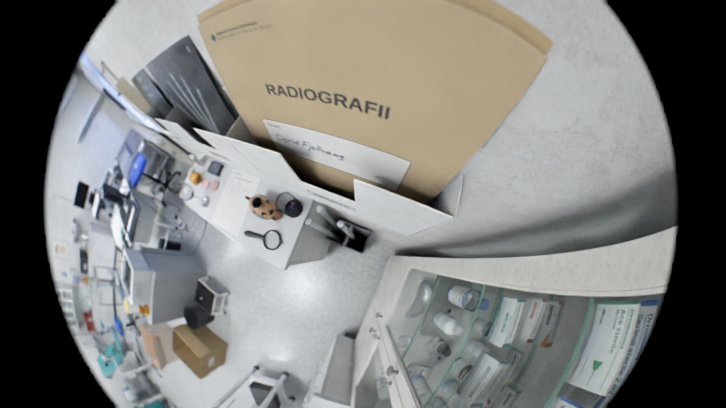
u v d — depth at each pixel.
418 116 0.157
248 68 0.153
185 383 0.835
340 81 0.150
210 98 0.237
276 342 1.275
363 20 0.087
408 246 1.210
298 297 1.417
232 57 0.137
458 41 0.078
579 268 0.083
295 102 0.195
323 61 0.132
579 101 0.053
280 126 0.252
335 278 1.473
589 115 0.052
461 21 0.064
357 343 1.042
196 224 1.569
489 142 0.162
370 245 1.555
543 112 0.090
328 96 0.172
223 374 1.061
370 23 0.089
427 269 0.550
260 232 0.684
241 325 1.297
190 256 1.442
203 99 0.244
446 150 0.180
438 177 0.228
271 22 0.095
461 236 0.528
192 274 1.196
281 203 0.720
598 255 0.061
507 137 0.142
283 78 0.162
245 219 0.698
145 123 0.952
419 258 0.676
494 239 0.428
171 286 0.909
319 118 0.210
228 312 1.325
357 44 0.109
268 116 0.236
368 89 0.149
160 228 1.527
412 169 0.236
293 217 0.696
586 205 0.124
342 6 0.079
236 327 1.284
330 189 0.412
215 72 0.182
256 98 0.204
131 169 0.986
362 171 0.291
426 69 0.110
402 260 0.932
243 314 1.335
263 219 0.700
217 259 1.475
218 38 0.107
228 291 1.390
